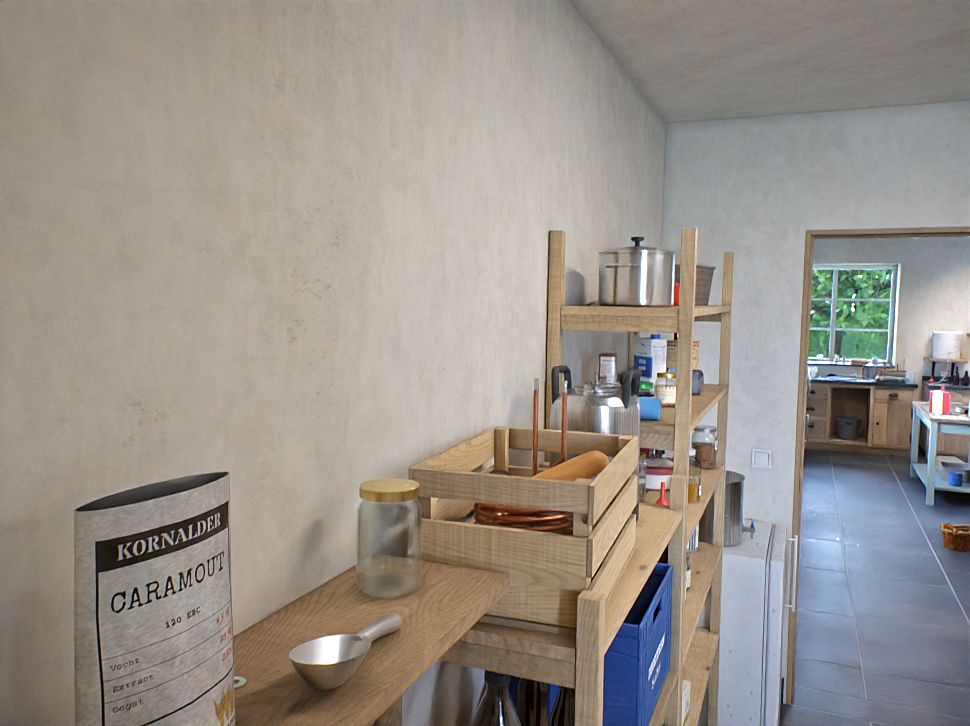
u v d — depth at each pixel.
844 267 10.292
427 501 1.309
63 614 0.762
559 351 2.111
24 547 0.720
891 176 3.353
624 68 2.804
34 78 0.710
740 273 3.602
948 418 7.168
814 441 9.759
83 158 0.759
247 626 1.015
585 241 2.454
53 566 0.749
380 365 1.300
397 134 1.320
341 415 1.196
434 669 1.551
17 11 0.694
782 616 3.196
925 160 3.304
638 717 1.624
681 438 2.005
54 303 0.736
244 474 0.994
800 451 3.557
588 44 2.382
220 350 0.944
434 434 1.503
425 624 1.025
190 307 0.895
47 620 0.746
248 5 0.966
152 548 0.672
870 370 9.833
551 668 1.205
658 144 3.518
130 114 0.808
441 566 1.242
